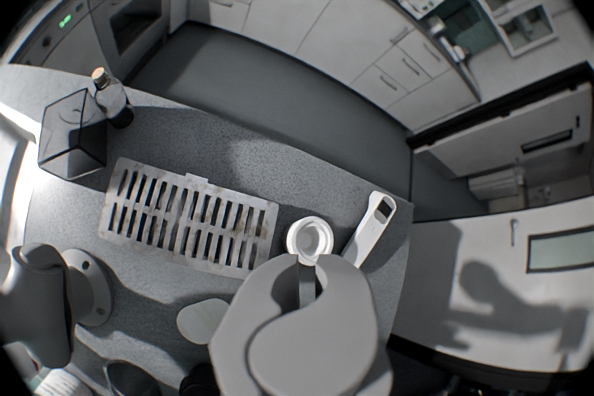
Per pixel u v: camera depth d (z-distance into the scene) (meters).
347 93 1.674
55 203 0.136
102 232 0.150
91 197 0.169
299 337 0.064
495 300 0.631
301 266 0.277
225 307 0.223
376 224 0.297
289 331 0.067
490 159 1.529
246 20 1.080
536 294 0.419
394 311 0.338
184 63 1.104
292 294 0.130
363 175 1.573
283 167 0.290
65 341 0.058
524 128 0.940
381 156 1.706
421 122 1.672
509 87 0.850
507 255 0.668
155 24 0.741
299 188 0.295
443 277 1.001
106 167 0.184
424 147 1.819
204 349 0.199
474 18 0.819
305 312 0.078
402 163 1.827
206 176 0.243
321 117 1.497
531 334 0.336
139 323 0.170
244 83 1.276
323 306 0.081
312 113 1.468
